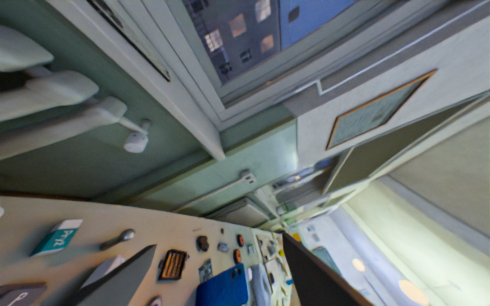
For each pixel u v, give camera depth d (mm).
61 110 439
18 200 216
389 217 3015
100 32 244
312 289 58
